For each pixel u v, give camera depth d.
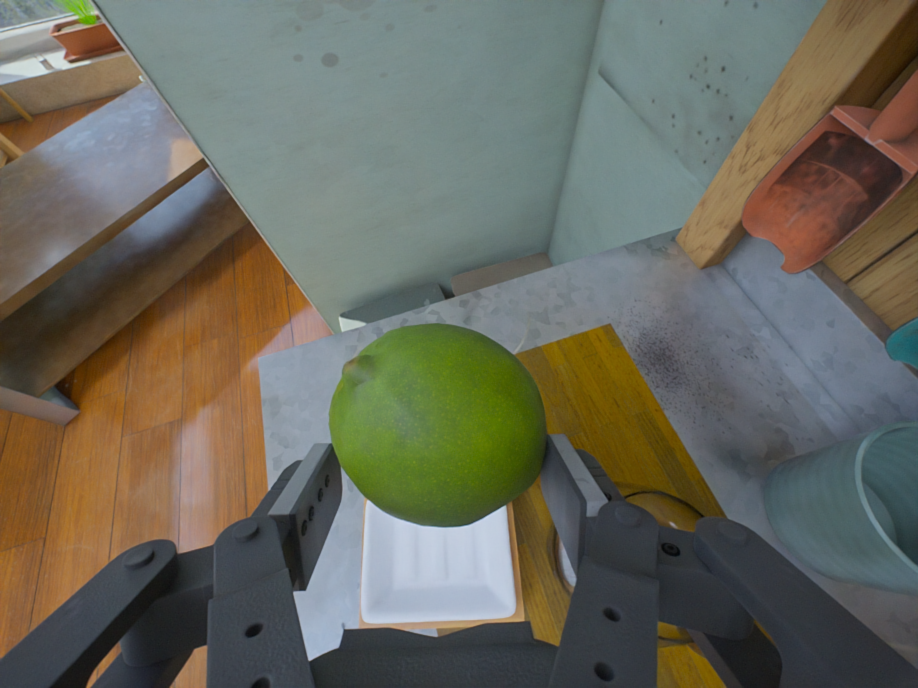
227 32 0.479
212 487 1.203
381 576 0.304
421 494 0.098
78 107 2.298
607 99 0.642
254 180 0.649
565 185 0.873
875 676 0.053
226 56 0.498
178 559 0.081
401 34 0.537
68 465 1.271
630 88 0.583
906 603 0.301
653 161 0.583
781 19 0.365
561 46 0.618
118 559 0.078
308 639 0.318
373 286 0.980
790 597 0.065
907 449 0.289
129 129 1.376
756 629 0.080
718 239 0.418
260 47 0.501
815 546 0.289
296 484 0.103
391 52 0.552
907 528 0.309
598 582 0.063
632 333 0.425
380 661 0.058
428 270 0.994
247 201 0.678
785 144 0.323
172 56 0.482
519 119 0.706
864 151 0.278
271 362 0.442
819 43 0.279
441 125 0.669
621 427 0.377
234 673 0.051
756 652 0.075
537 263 1.015
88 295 1.395
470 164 0.756
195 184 1.639
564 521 0.106
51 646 0.061
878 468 0.317
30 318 1.365
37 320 1.358
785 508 0.311
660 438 0.370
